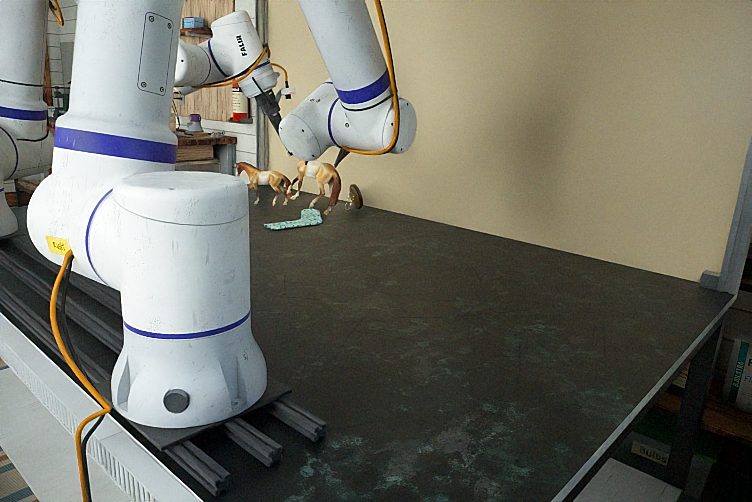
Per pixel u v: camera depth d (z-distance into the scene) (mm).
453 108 1820
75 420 742
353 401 798
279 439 703
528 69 1627
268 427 727
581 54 1519
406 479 642
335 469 653
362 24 876
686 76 1360
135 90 730
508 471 664
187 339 661
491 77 1710
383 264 1437
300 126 1045
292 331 1016
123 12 707
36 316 972
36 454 1487
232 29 1357
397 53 1932
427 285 1296
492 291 1278
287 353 932
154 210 616
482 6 1689
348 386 838
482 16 1695
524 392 846
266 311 1100
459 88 1792
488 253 1586
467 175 1829
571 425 765
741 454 1938
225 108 3627
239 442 683
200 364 674
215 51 1382
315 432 697
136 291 650
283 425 733
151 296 644
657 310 1211
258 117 2453
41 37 1463
